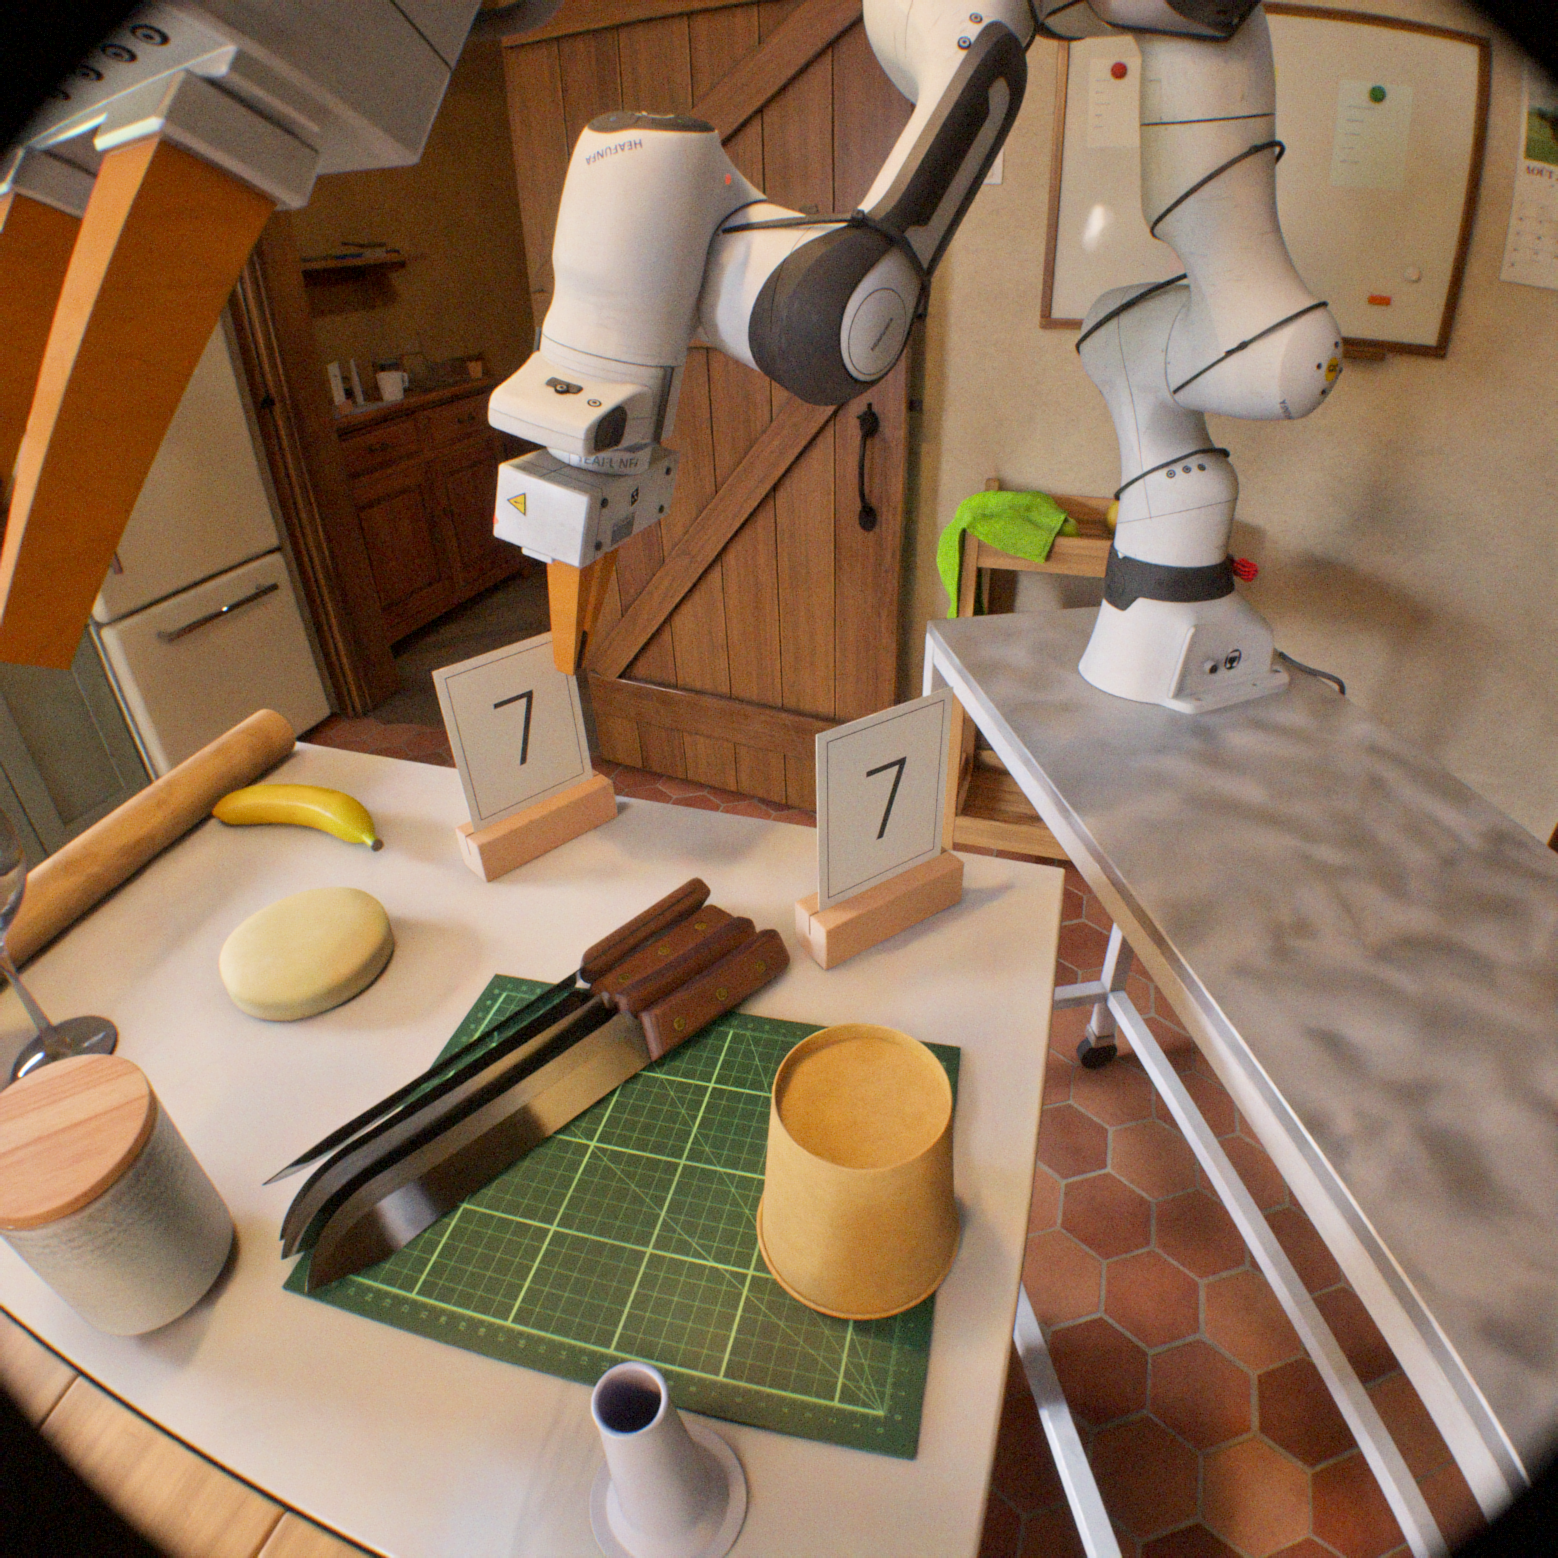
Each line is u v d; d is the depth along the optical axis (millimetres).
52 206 172
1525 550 1612
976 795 2114
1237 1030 524
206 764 721
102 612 1955
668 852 679
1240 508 1752
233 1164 442
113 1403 327
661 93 1570
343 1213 391
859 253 466
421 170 3475
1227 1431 1052
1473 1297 371
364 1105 479
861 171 1504
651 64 1549
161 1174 345
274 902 632
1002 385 1770
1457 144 1304
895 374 1663
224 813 705
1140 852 679
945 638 1042
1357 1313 1170
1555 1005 524
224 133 131
